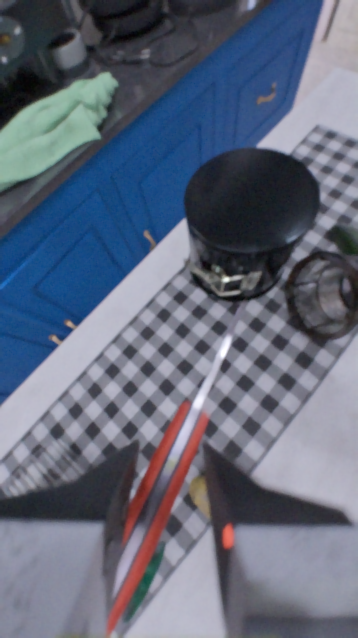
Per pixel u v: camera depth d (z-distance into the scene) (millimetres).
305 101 479
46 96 482
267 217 247
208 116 613
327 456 292
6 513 60
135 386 350
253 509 64
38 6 385
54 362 382
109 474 81
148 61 468
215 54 507
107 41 479
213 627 258
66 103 385
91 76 480
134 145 502
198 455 311
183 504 297
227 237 246
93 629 51
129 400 346
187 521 291
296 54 733
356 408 303
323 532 56
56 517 60
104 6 442
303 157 434
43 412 359
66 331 694
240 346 347
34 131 398
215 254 264
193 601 267
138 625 267
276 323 349
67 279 590
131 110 431
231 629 55
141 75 457
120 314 391
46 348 696
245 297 358
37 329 610
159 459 100
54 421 352
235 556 54
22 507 62
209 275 304
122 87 453
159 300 387
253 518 61
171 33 489
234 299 366
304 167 259
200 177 276
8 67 402
